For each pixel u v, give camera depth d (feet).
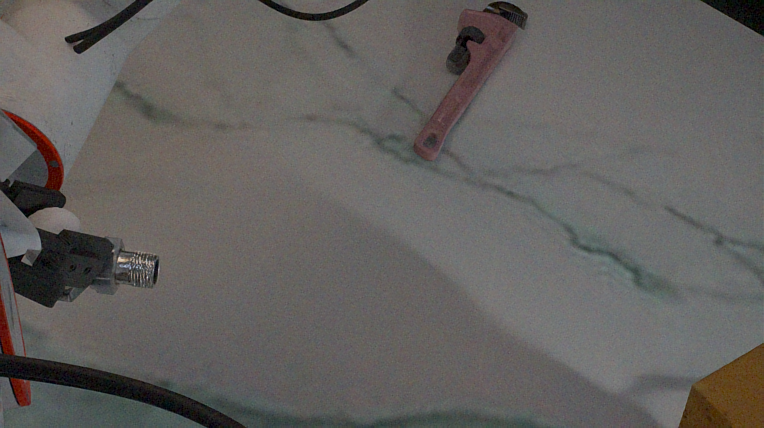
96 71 2.620
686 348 3.698
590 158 4.263
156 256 2.435
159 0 2.629
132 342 3.667
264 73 4.539
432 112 4.410
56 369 1.338
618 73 4.585
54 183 2.511
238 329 3.710
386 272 3.880
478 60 4.510
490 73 4.546
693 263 3.936
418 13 4.811
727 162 4.265
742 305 3.820
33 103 2.450
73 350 3.641
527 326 3.743
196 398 3.533
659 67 4.615
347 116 4.385
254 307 3.770
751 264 3.939
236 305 3.774
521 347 3.687
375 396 3.552
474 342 3.696
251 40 4.671
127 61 4.569
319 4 4.837
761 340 3.726
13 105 2.424
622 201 4.122
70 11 2.640
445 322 3.746
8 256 2.069
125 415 3.487
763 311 3.805
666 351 3.689
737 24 4.808
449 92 4.389
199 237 3.966
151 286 2.431
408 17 4.792
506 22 4.668
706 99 4.493
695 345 3.707
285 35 4.697
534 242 3.984
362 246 3.955
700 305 3.816
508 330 3.730
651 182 4.188
